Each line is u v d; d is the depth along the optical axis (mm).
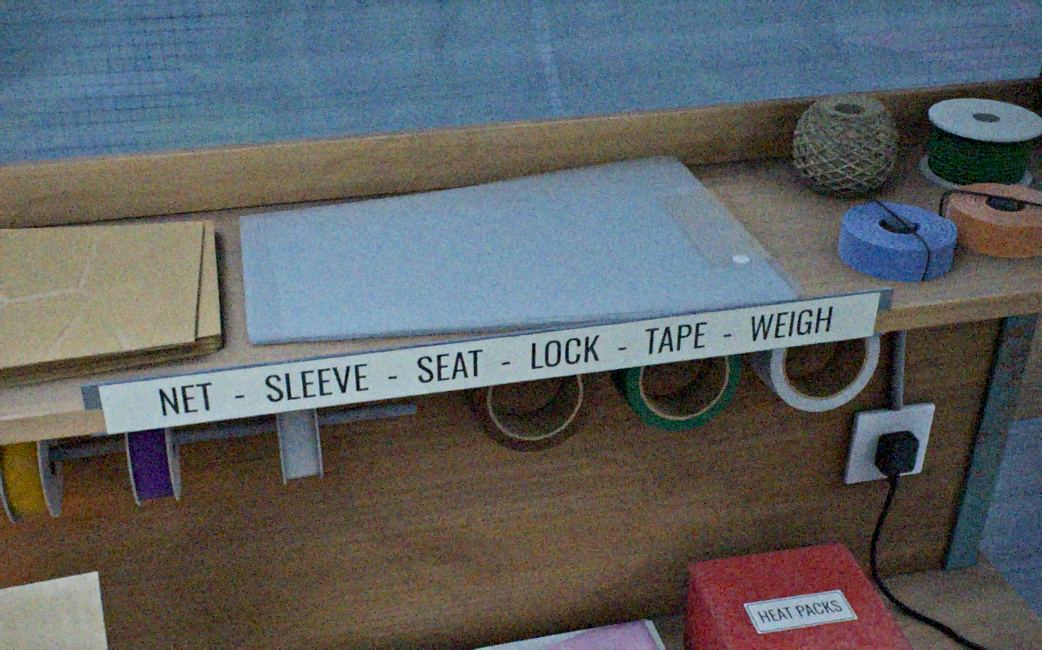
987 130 972
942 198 930
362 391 758
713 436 1164
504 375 777
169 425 737
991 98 1070
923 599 1296
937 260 855
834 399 1079
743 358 1126
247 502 1073
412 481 1105
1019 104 1080
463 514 1139
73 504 1032
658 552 1223
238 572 1110
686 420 1051
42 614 642
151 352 758
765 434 1179
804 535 1261
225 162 933
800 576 1171
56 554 1053
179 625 1124
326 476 1080
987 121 1008
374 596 1163
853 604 1138
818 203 970
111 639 1113
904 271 854
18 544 1039
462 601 1193
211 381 729
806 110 1032
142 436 908
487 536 1159
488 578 1186
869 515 1269
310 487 1081
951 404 1218
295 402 750
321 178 958
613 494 1170
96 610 648
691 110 1007
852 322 823
